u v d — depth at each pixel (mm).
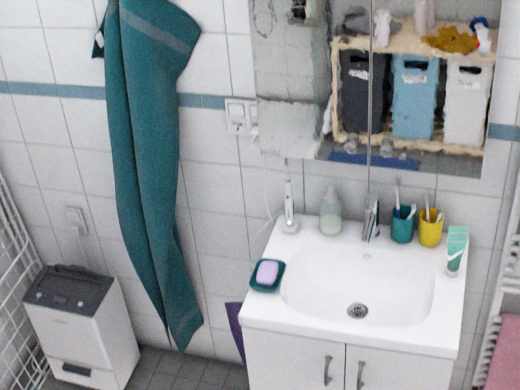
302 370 1968
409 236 2039
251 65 1915
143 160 2040
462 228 1839
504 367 2235
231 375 2767
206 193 2264
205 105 2045
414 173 1989
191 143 2150
